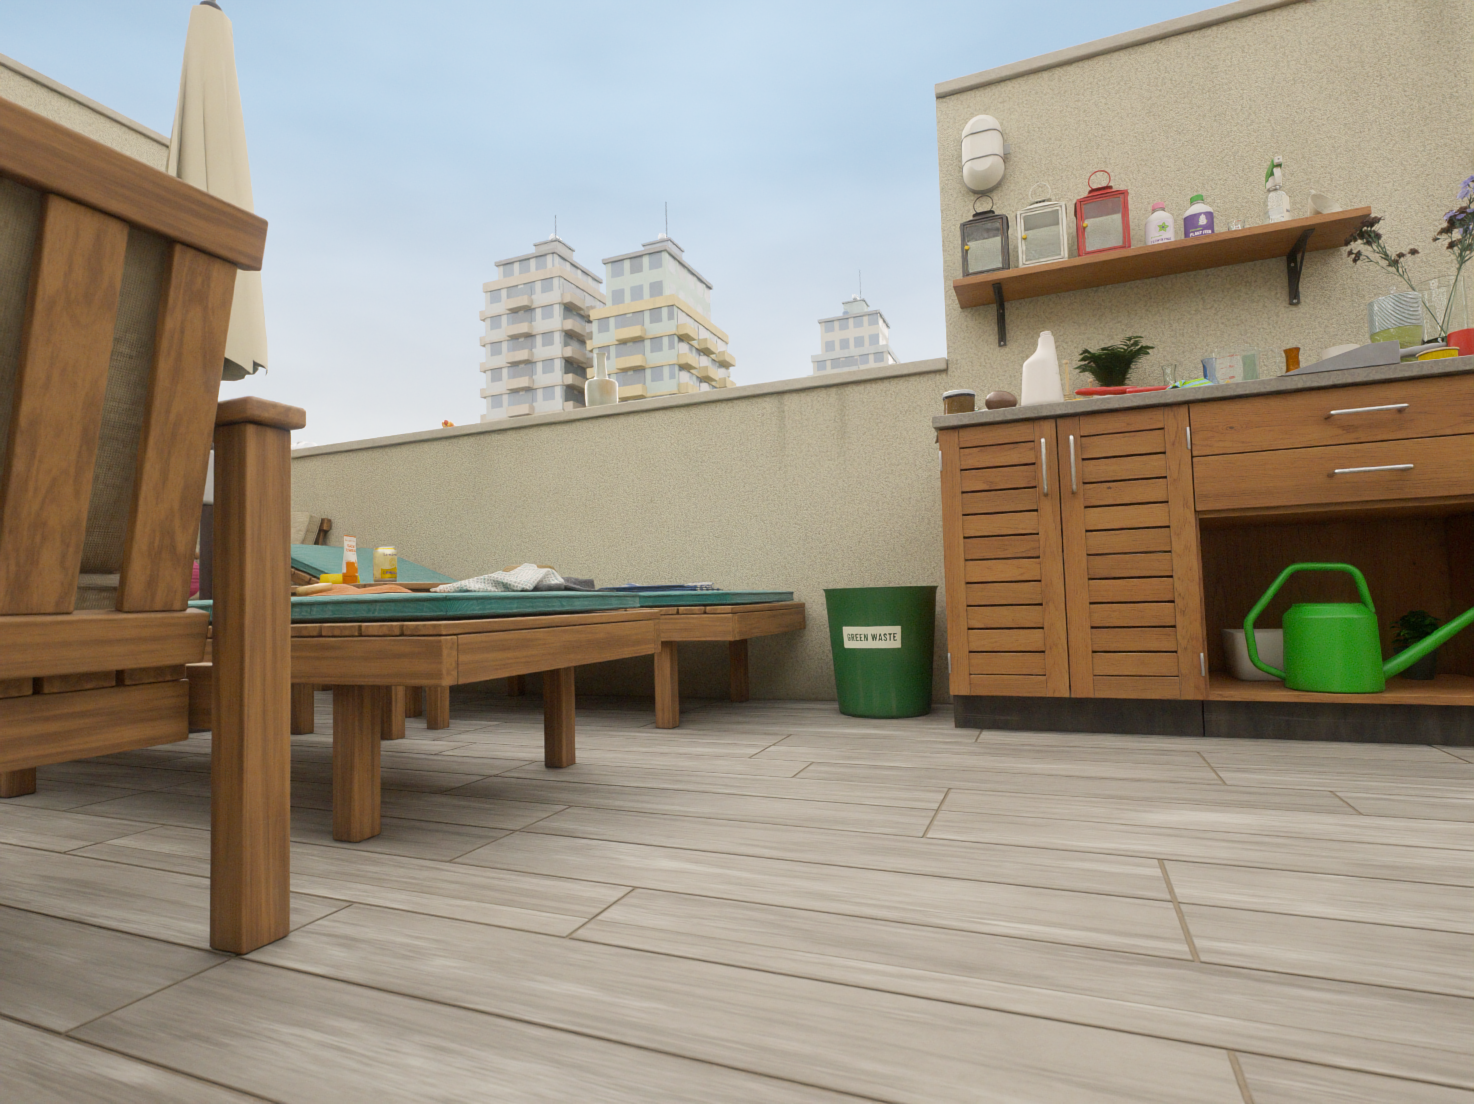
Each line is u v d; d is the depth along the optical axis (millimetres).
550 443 3070
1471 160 2000
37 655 684
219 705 823
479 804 1375
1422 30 2050
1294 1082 548
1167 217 2155
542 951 787
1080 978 702
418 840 1174
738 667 2616
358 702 1183
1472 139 2001
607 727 2176
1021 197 2422
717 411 2795
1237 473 1738
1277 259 2154
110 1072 600
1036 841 1086
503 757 1792
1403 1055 575
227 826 811
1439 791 1281
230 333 2484
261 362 2608
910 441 2524
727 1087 560
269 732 832
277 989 725
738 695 2612
